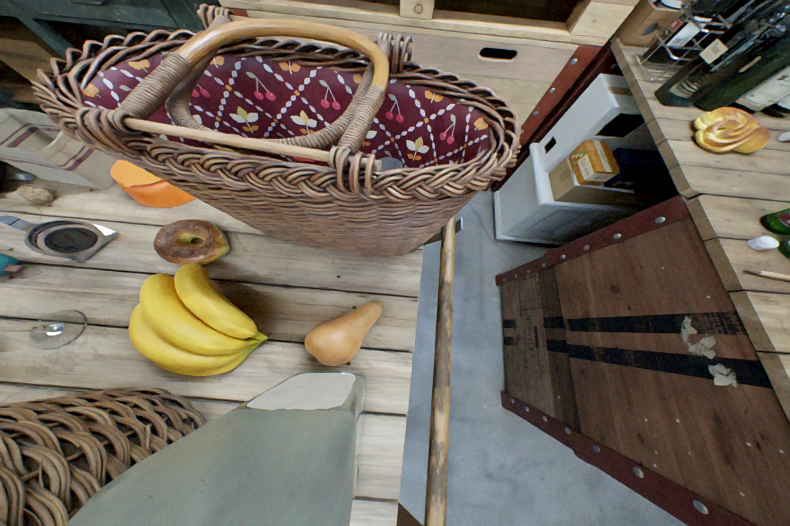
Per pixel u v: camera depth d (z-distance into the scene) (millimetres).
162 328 242
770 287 397
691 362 447
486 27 730
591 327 667
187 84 169
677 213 504
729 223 450
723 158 527
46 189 406
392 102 217
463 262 1323
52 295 334
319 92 225
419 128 232
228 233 388
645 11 662
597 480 949
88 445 169
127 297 338
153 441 209
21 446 153
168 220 393
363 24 749
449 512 887
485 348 1138
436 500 280
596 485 942
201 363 258
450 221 446
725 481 383
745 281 399
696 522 405
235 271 362
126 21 961
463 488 918
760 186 496
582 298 713
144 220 390
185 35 200
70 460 159
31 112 359
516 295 1075
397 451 280
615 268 625
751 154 538
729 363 399
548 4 1093
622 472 529
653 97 612
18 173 398
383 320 342
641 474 492
